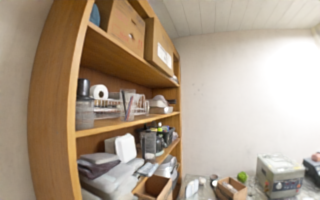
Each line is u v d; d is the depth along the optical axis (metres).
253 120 1.500
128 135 0.888
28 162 0.385
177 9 1.345
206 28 1.724
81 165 0.483
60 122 0.300
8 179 0.271
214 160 1.581
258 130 1.459
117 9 0.518
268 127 1.420
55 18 0.433
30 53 0.444
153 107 1.262
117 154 0.733
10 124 0.341
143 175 0.698
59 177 0.284
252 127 1.491
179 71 1.825
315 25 1.209
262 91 1.509
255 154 1.421
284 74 1.429
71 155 0.282
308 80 1.294
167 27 1.715
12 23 0.335
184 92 1.849
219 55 1.759
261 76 1.536
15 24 0.350
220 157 1.563
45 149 0.324
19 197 0.286
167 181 0.897
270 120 1.424
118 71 0.953
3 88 0.323
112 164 0.580
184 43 1.954
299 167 0.786
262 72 1.537
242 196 0.870
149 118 0.805
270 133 1.399
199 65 1.833
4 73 0.327
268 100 1.467
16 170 0.319
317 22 1.136
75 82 0.323
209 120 1.685
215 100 1.697
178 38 1.999
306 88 1.295
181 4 1.262
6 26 0.310
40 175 0.334
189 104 1.803
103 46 0.529
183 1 1.215
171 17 1.493
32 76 0.435
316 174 0.789
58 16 0.423
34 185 0.358
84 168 0.465
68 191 0.265
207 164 1.601
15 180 0.299
